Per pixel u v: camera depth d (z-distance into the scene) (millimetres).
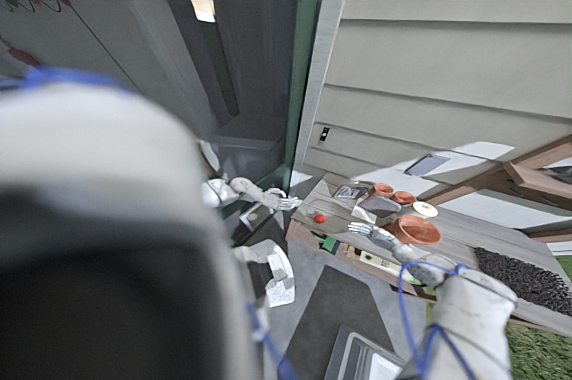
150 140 71
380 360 676
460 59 390
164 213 54
